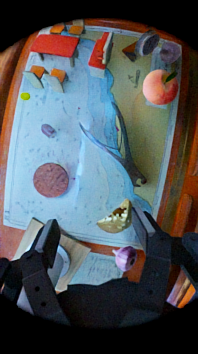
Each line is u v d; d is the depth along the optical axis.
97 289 0.059
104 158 0.343
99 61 0.269
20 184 0.349
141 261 0.367
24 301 0.181
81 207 0.354
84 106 0.333
